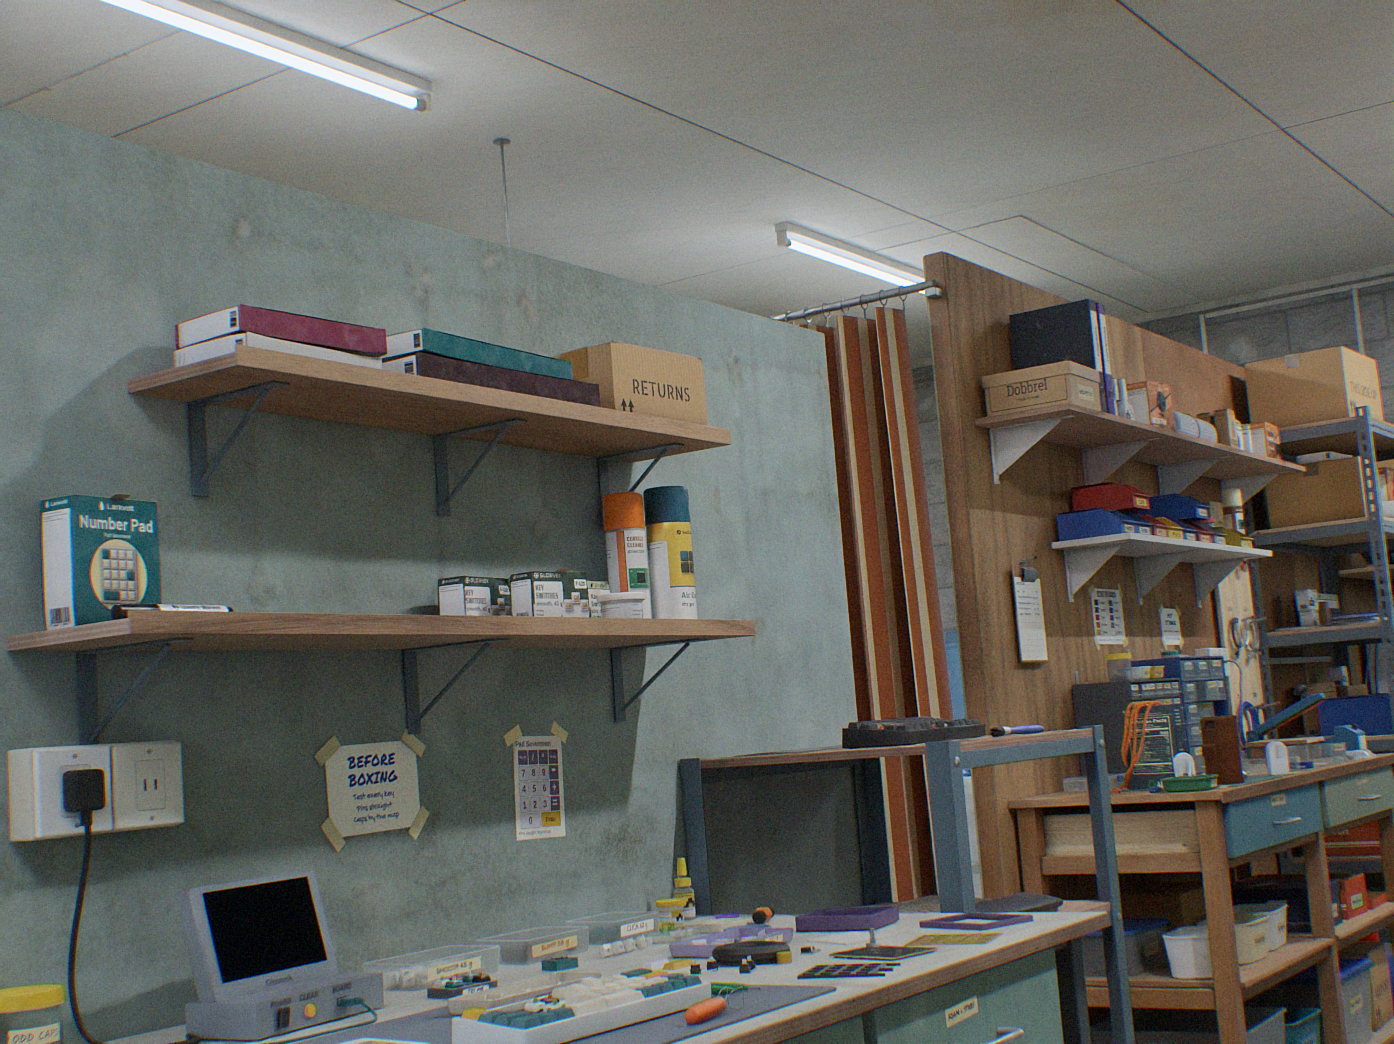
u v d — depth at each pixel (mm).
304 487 2090
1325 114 5317
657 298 2744
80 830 1728
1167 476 5209
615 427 2327
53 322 1833
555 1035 1520
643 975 1701
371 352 2004
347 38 4206
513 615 2212
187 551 1936
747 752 2785
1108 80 4882
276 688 2014
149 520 1825
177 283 1974
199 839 1899
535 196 5528
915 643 4096
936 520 8424
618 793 2503
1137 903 4367
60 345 1837
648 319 2717
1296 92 5100
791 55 4525
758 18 4274
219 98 4525
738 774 2736
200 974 1733
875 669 4149
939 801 2384
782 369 3026
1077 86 4910
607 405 2376
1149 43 4629
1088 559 4538
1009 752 2543
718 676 2746
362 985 1830
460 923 2209
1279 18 4526
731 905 2695
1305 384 5736
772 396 2987
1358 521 5563
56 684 1780
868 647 4153
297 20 4083
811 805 2920
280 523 2052
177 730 1894
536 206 5631
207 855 1905
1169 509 4934
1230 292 7586
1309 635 5629
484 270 2412
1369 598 7016
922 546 4151
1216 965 3821
